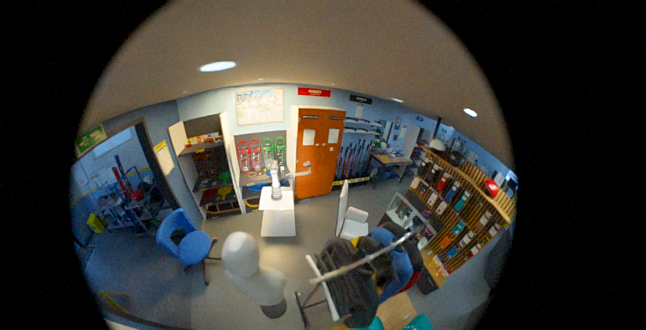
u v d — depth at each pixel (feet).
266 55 1.426
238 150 8.380
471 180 2.842
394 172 12.843
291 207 7.098
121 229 6.613
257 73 2.998
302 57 1.549
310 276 6.363
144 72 0.649
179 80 1.701
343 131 8.740
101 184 4.857
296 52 1.318
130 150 5.296
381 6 0.227
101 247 4.528
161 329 2.017
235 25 0.530
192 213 7.090
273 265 6.777
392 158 10.917
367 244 2.929
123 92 0.741
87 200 4.313
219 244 7.456
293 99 7.380
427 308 3.982
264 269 2.365
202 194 8.761
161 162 4.418
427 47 0.367
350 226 7.080
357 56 1.135
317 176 9.666
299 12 0.440
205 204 8.038
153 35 0.248
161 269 5.467
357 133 10.005
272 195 7.336
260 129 8.018
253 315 4.765
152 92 1.645
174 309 4.078
